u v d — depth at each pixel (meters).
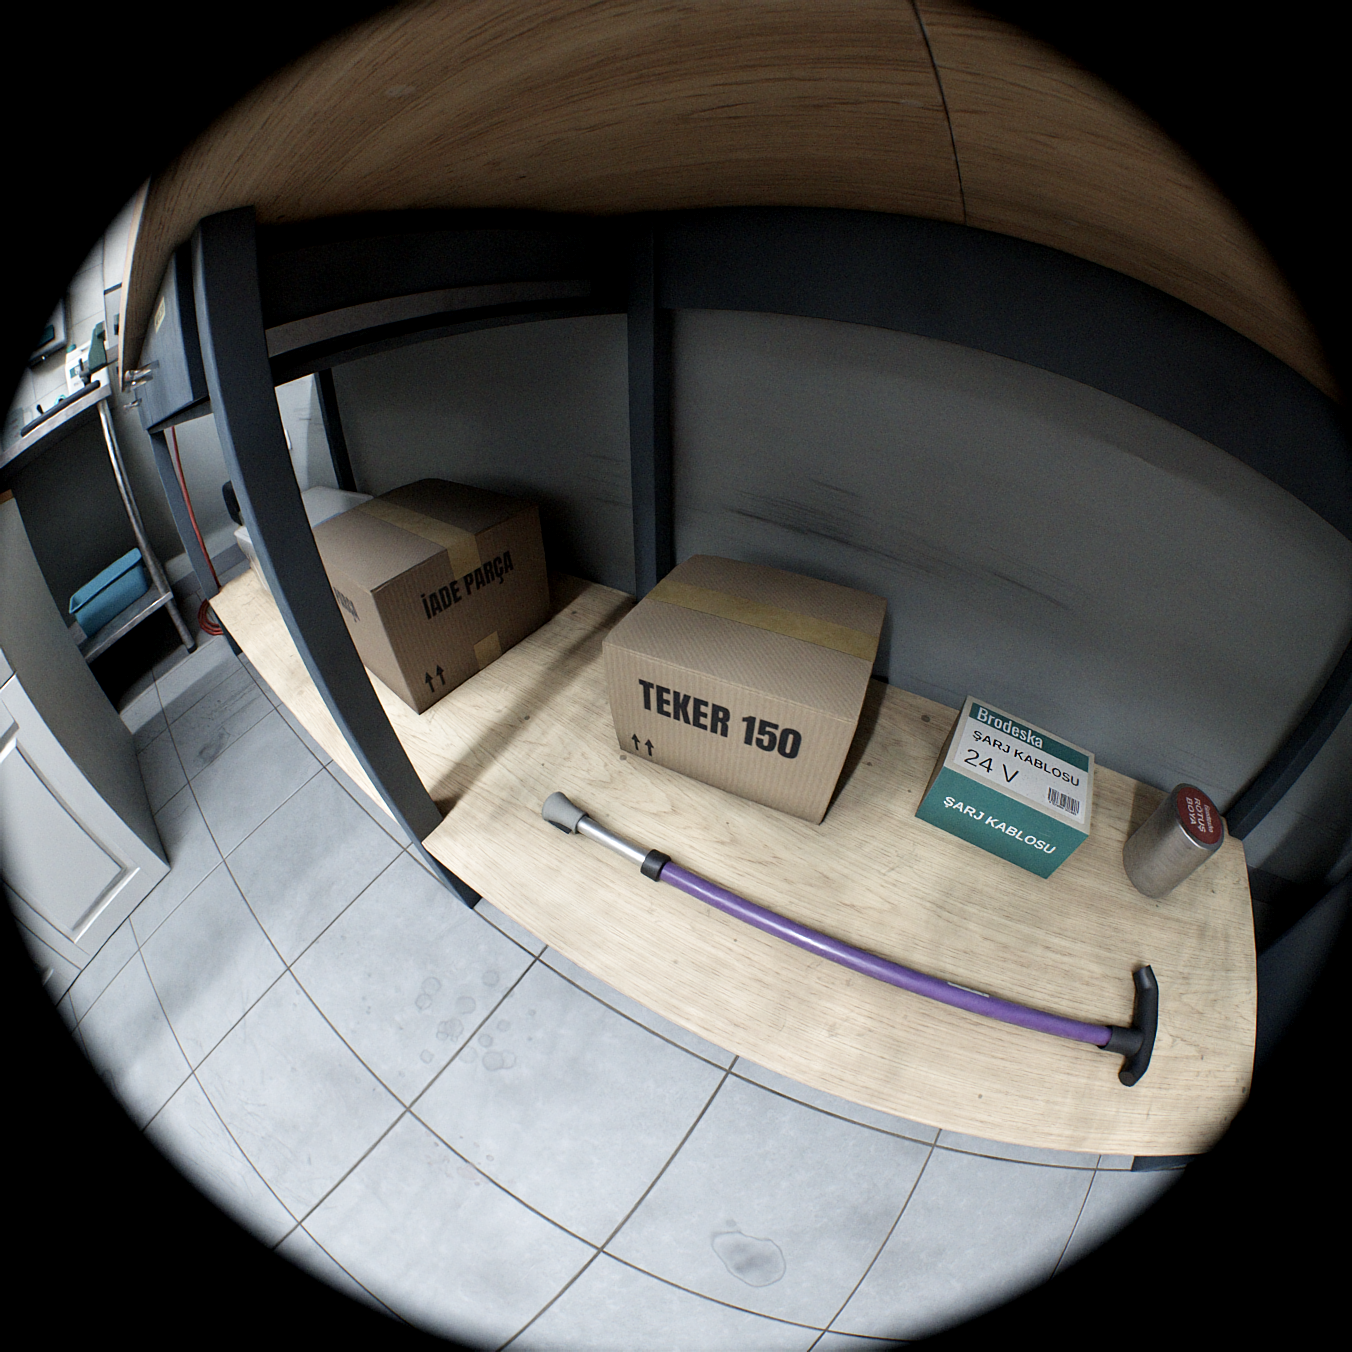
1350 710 0.276
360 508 0.773
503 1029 0.520
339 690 0.383
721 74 0.127
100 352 0.385
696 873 0.520
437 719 0.686
